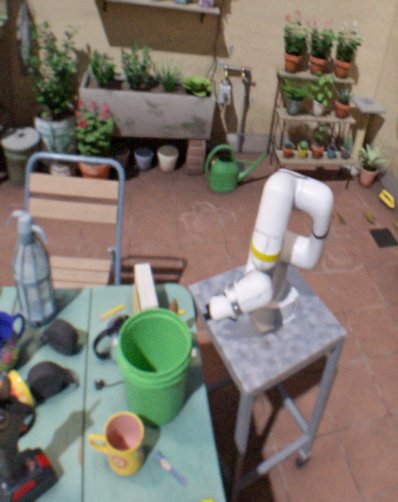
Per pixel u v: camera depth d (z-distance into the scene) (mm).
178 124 2899
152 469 824
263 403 1798
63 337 948
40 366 847
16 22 2485
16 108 2681
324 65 3408
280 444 1655
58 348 963
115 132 2735
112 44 2821
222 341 1182
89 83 2710
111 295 1185
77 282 1512
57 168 2470
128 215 2556
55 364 883
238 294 996
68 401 879
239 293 997
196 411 978
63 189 1491
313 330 1308
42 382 838
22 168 2403
